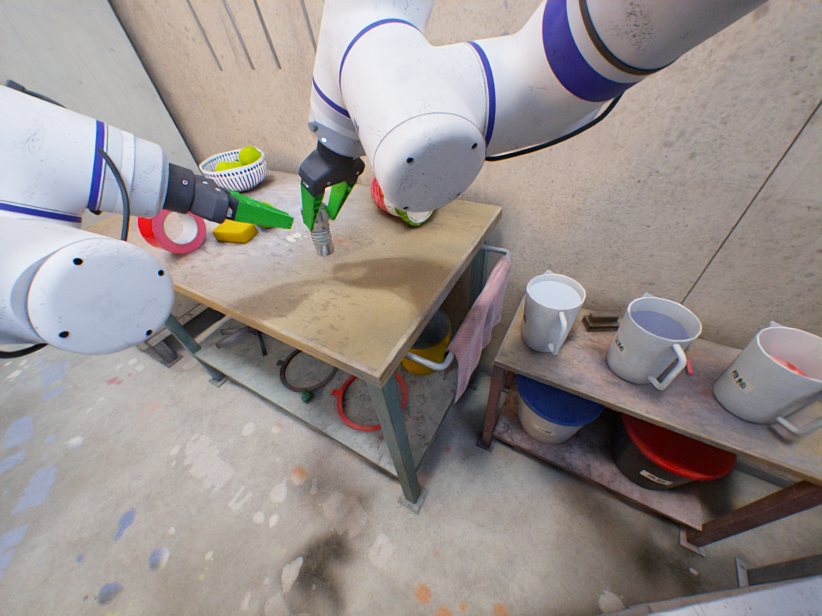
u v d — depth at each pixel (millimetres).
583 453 1036
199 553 1008
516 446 1081
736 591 513
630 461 912
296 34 844
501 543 960
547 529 975
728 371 667
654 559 903
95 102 1112
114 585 968
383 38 268
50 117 308
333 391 1134
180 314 1570
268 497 1110
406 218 755
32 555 1044
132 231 926
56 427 1391
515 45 270
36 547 1060
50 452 1307
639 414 690
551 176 756
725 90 535
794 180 562
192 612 907
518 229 886
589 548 933
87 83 1083
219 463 1212
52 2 973
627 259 792
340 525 1030
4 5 903
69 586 976
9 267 212
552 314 718
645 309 724
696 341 810
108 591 958
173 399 1445
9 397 1537
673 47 197
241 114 1135
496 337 1220
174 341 1719
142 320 283
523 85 273
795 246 618
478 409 1280
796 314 689
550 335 769
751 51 496
